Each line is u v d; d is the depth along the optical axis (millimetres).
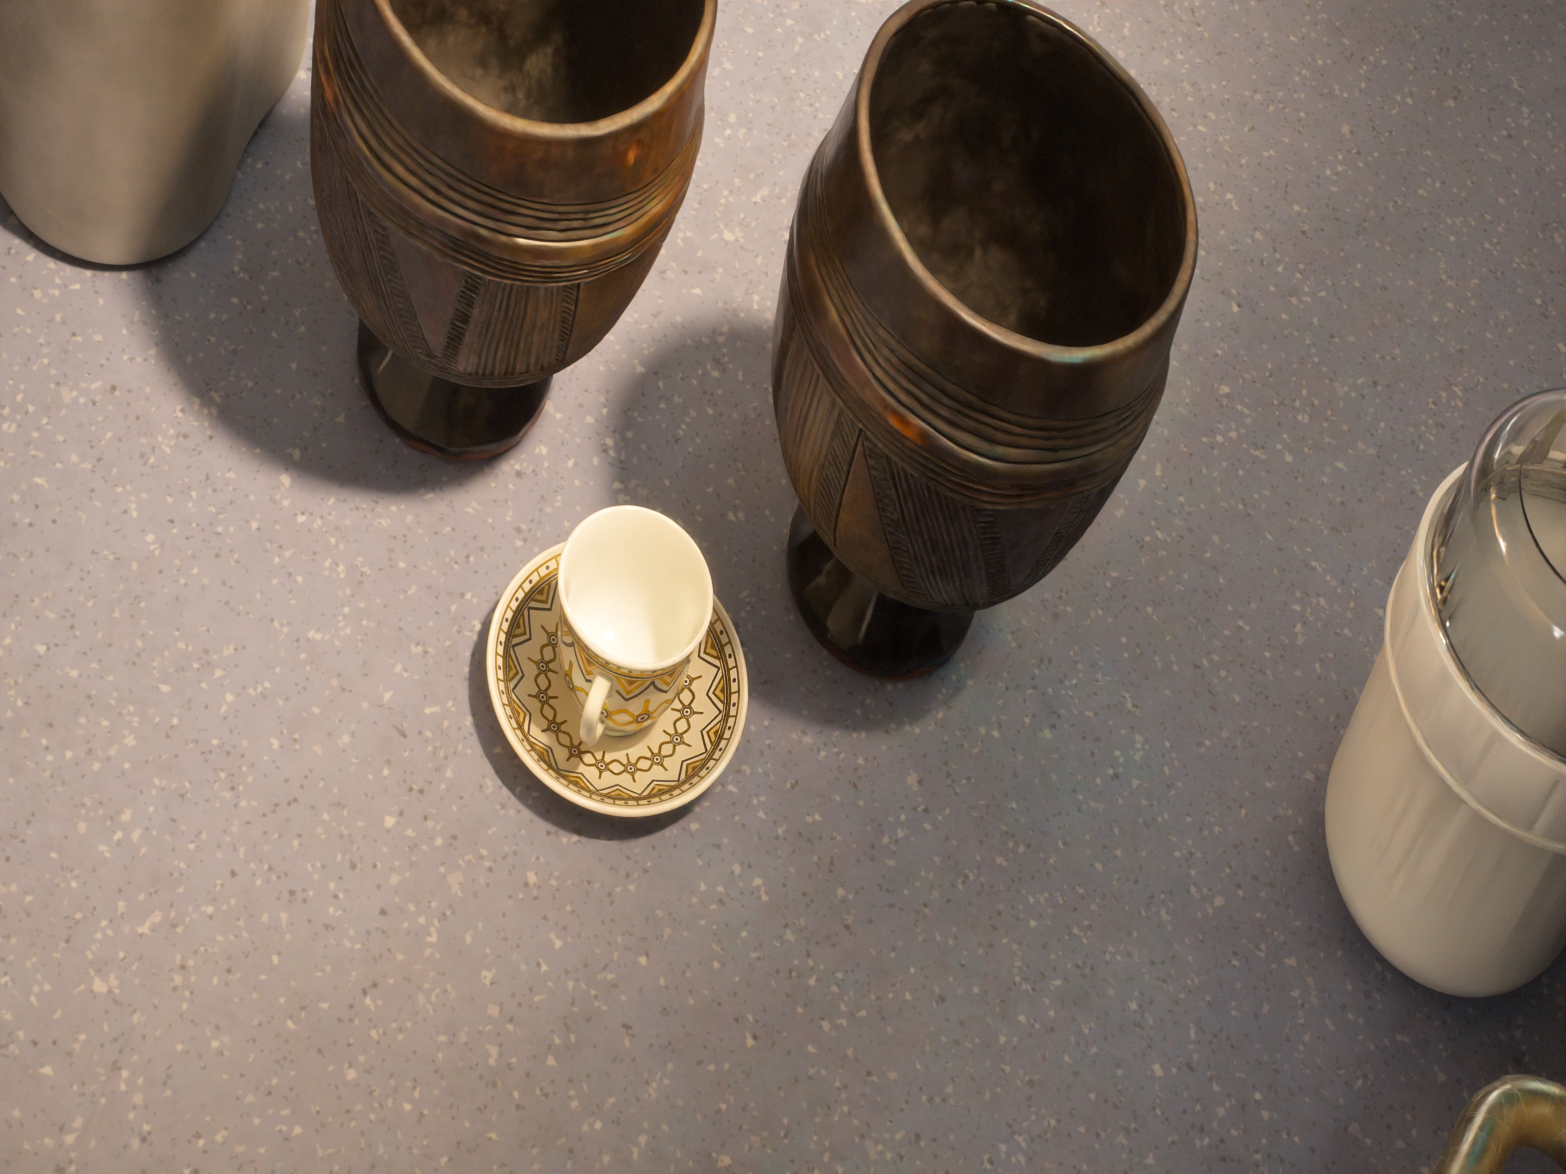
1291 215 1120
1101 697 985
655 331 1022
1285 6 1180
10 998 844
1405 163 1149
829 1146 877
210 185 982
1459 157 1157
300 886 882
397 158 860
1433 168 1151
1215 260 1100
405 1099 855
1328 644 1018
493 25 962
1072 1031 916
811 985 904
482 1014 874
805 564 966
